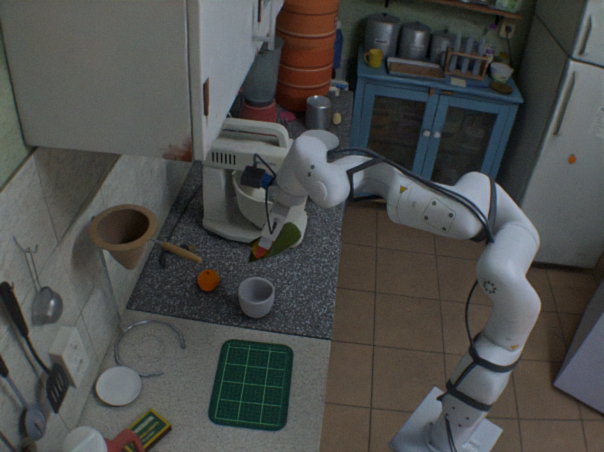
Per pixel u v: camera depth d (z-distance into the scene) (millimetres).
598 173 2295
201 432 1090
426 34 2531
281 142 1395
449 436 1012
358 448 1965
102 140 760
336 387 2180
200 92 694
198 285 1416
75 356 977
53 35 652
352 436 2005
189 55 660
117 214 1030
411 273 2723
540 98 2320
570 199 2415
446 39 2534
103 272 1168
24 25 644
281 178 1051
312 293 1423
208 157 1428
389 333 2417
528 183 2406
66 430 1012
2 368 715
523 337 886
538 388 2199
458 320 2496
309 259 1521
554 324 2496
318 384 1207
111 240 1032
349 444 1977
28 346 813
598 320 1869
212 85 742
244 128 1386
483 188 867
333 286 1447
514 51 2670
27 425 798
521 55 2677
